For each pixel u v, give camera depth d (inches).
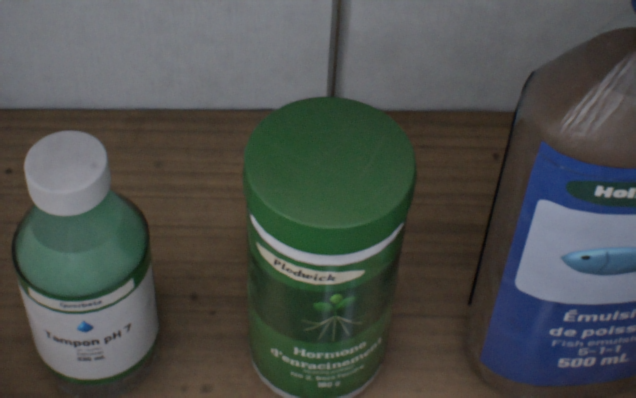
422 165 21.94
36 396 18.21
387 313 17.39
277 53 21.80
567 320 16.68
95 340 16.82
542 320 16.77
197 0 20.73
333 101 16.30
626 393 18.74
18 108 22.64
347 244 15.04
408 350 19.11
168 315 19.36
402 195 15.16
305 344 16.92
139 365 17.96
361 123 16.03
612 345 17.31
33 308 16.58
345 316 16.41
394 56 21.97
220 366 18.73
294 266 15.56
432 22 21.36
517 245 15.95
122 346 17.24
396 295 19.85
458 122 22.76
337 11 21.81
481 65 22.25
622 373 18.08
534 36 21.72
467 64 22.21
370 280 16.00
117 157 21.72
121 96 22.50
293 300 16.17
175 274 19.94
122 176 21.41
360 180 15.31
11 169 21.40
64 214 15.30
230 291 19.75
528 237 15.65
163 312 19.40
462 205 21.30
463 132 22.58
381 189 15.22
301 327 16.61
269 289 16.38
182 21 21.10
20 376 18.44
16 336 18.94
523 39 21.77
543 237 15.47
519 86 22.72
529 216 15.39
